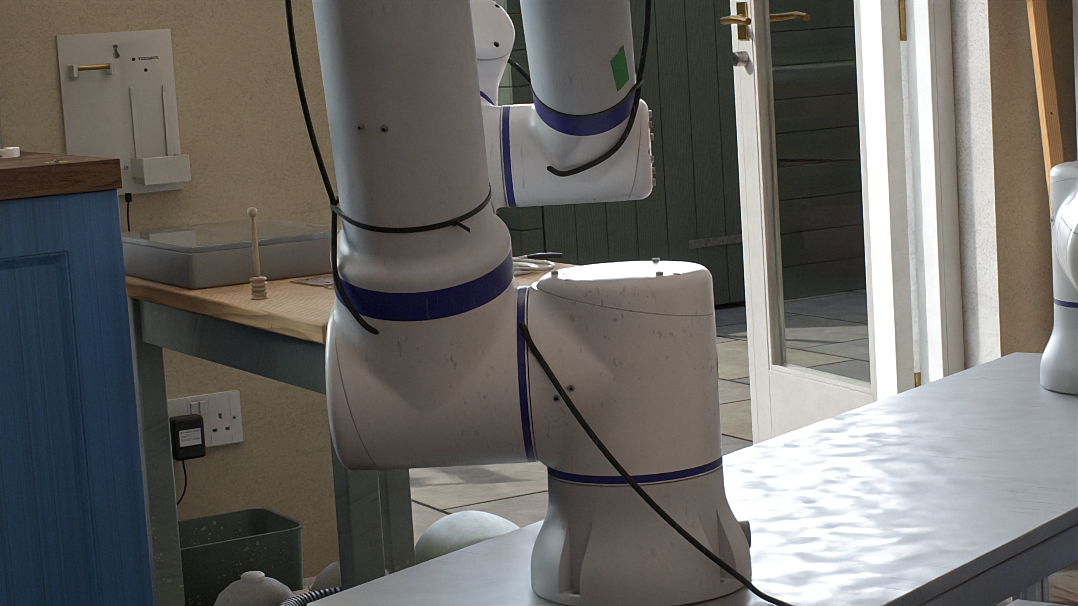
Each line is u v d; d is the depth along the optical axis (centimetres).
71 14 342.3
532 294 194.5
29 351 281.0
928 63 439.6
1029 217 440.5
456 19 179.5
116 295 285.1
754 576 199.4
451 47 179.8
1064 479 230.5
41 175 277.6
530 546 216.1
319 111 363.9
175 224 353.3
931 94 439.9
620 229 759.1
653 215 765.1
